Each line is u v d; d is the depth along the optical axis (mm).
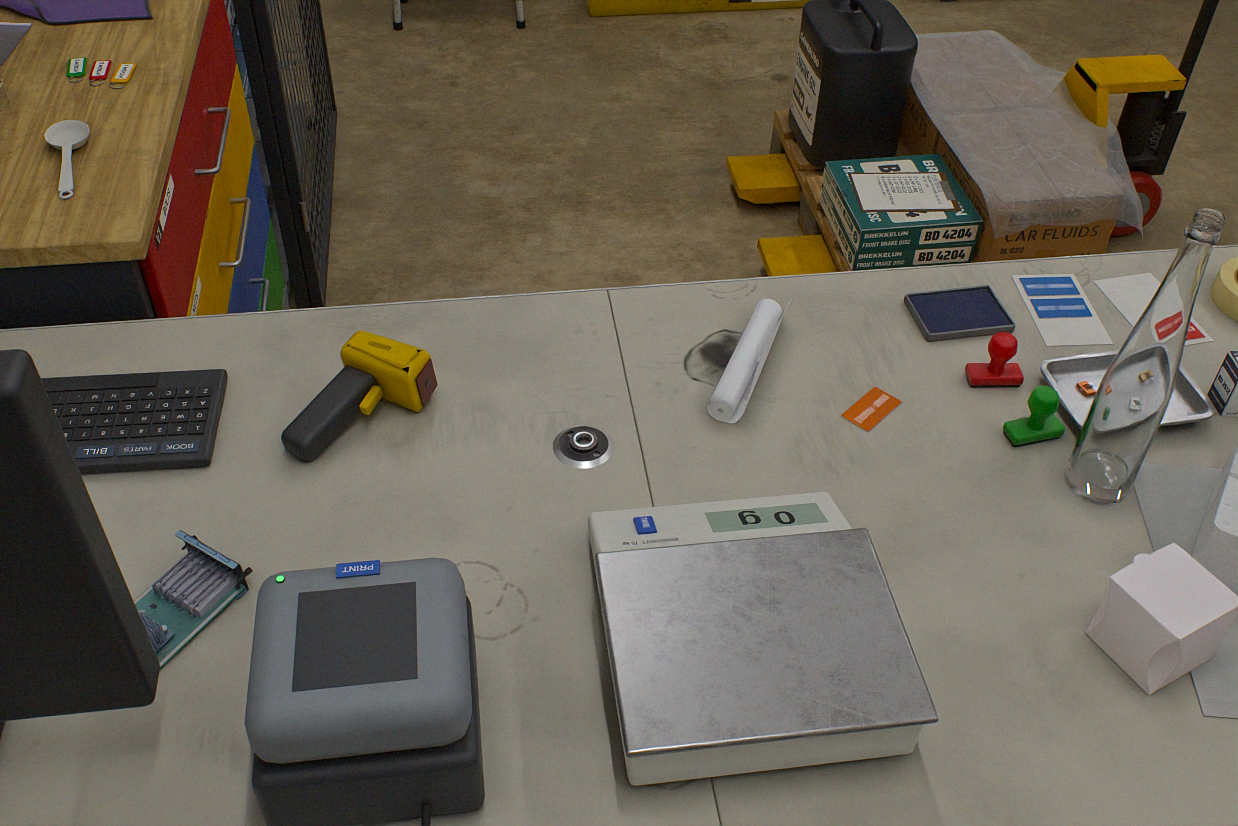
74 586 816
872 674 969
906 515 1200
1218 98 3685
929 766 997
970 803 973
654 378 1342
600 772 987
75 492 782
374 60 3753
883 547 1169
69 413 1256
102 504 1189
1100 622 1069
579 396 1318
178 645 1063
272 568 1135
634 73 3725
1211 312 1450
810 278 1484
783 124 3235
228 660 1059
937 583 1138
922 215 2720
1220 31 4022
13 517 764
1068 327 1422
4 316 1464
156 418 1253
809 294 1460
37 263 1415
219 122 1948
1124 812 970
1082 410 1312
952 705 1040
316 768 891
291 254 2598
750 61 3799
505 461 1244
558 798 969
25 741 997
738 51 3846
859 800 973
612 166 3332
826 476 1237
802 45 3043
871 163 2877
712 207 3194
